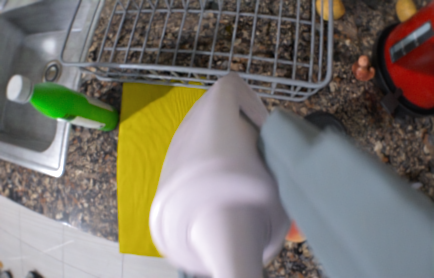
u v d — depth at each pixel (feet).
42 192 1.465
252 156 0.192
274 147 0.180
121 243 1.352
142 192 1.361
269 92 1.346
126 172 1.379
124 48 1.392
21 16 1.848
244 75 0.966
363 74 1.261
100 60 1.482
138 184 1.366
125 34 1.476
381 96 1.272
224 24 1.405
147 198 1.356
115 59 1.468
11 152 1.519
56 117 0.971
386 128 1.256
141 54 1.365
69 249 4.555
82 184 1.430
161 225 0.189
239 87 0.393
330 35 0.941
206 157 0.185
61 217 1.433
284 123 0.184
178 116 1.371
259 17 1.386
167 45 1.434
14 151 1.515
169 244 0.186
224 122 0.230
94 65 1.051
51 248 4.614
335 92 1.305
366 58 1.122
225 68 1.383
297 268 1.254
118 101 1.441
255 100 0.436
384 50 1.185
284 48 1.355
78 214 1.419
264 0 1.391
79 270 4.496
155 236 0.193
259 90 1.353
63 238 4.589
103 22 1.507
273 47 1.363
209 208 0.173
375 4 1.265
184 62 1.413
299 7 1.288
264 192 0.177
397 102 1.131
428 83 0.937
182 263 0.201
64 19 1.970
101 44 1.492
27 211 4.755
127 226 1.355
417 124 1.232
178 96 1.378
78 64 1.061
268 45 1.367
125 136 1.396
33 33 2.235
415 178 1.210
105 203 1.403
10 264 4.751
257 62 1.366
